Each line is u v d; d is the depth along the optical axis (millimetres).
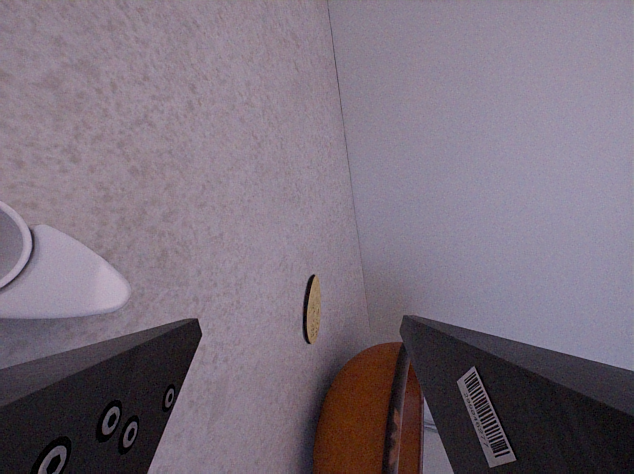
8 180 154
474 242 609
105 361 62
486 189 563
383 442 348
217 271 290
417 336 106
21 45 160
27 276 113
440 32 506
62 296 116
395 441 332
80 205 184
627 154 458
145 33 225
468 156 556
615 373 52
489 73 497
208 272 279
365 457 349
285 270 408
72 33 181
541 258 565
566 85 460
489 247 600
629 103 437
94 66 192
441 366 88
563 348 607
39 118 166
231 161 311
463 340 77
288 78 424
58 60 175
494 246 595
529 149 511
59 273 118
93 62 192
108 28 201
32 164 163
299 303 444
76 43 183
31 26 164
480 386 68
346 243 646
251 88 345
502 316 640
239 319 319
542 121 489
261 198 359
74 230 181
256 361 345
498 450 62
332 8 567
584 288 551
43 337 166
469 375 73
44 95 168
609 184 481
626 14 407
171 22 246
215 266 288
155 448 83
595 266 530
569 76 455
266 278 366
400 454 594
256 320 346
